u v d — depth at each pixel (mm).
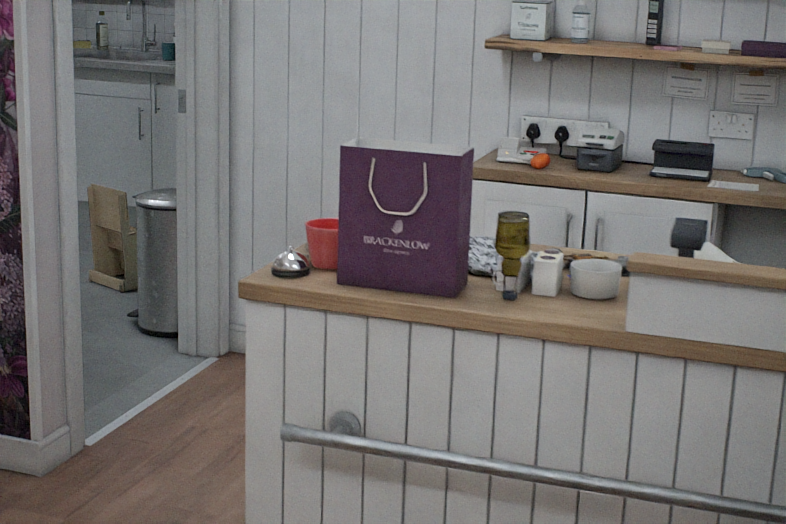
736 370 2491
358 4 4634
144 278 5236
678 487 2584
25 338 3859
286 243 4960
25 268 3793
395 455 2668
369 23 4637
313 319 2762
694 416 2538
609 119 4438
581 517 2668
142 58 7090
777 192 4000
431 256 2703
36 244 3808
